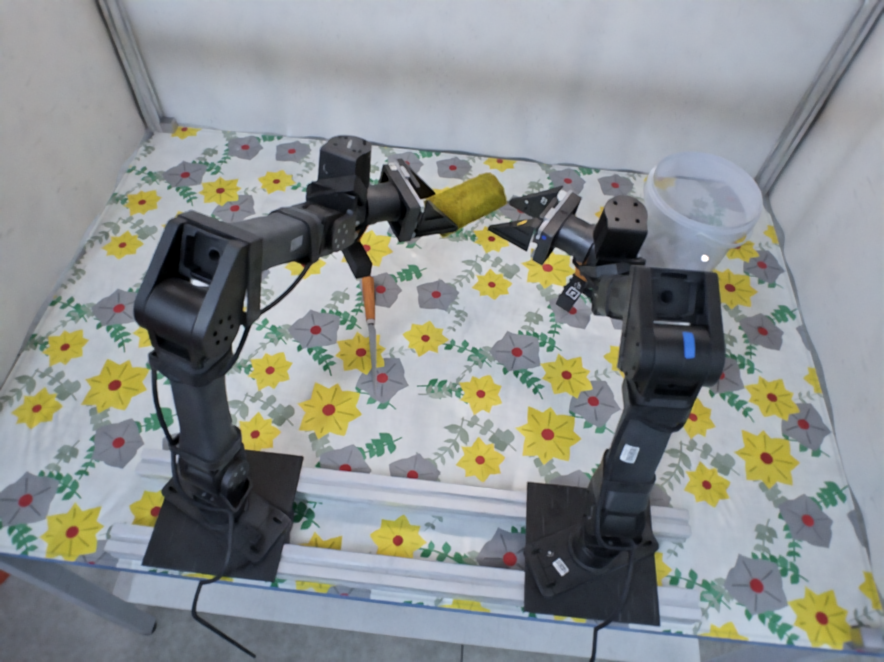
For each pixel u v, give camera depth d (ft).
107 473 3.143
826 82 3.828
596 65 4.023
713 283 2.080
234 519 2.860
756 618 2.894
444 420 3.409
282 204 4.293
